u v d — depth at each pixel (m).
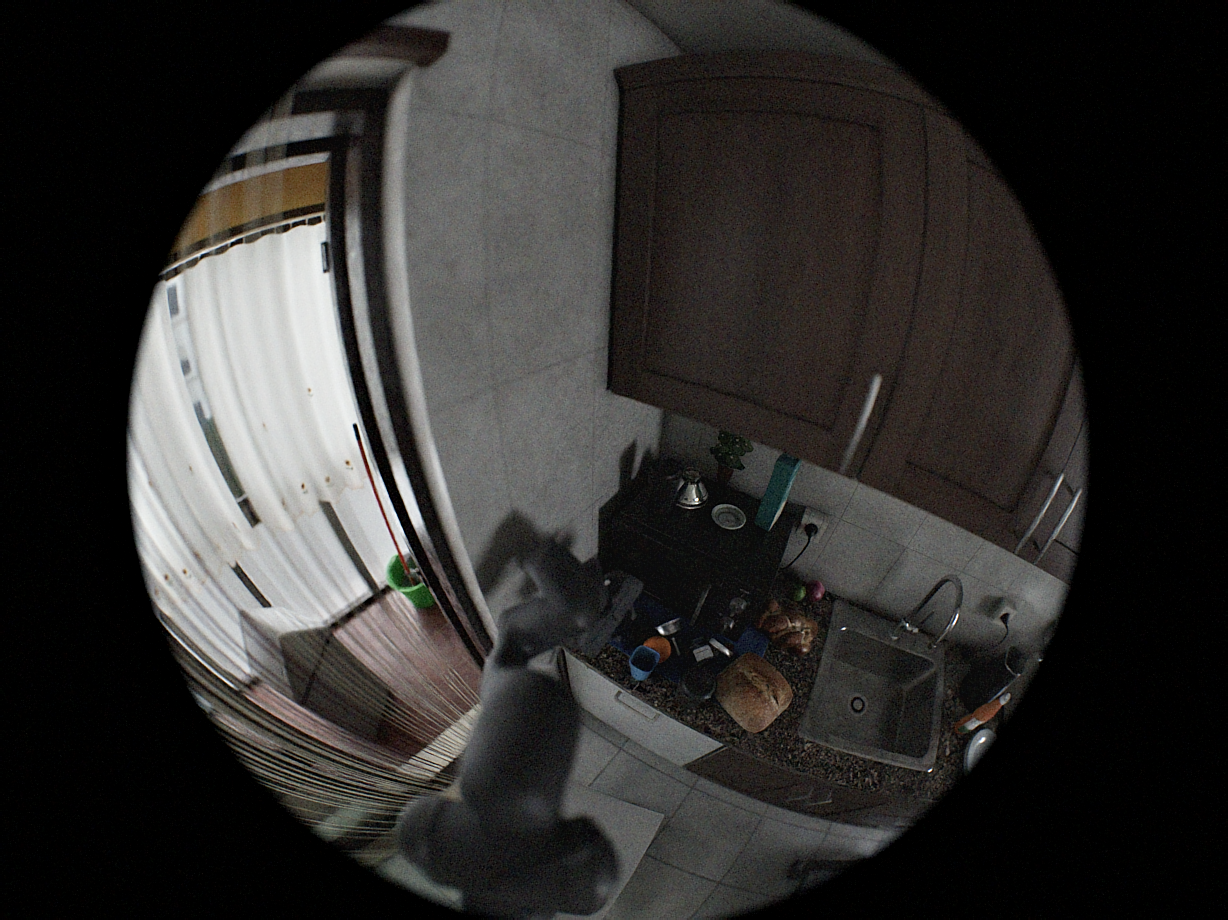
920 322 0.327
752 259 0.457
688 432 1.052
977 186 0.160
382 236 0.318
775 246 0.425
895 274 0.323
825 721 0.683
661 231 0.522
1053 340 0.159
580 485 0.801
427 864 0.101
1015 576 0.449
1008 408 0.263
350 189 0.280
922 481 0.405
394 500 0.638
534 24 0.210
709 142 0.390
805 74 0.224
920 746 0.414
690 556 0.776
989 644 0.526
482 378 0.470
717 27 0.307
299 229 0.726
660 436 1.111
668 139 0.422
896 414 0.404
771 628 0.797
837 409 0.474
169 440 0.484
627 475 1.001
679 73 0.324
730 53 0.250
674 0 0.233
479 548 0.581
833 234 0.361
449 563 0.636
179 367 0.481
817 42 0.242
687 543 0.809
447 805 0.173
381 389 0.416
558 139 0.379
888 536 0.751
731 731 0.600
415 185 0.266
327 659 0.869
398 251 0.305
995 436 0.293
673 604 0.887
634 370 0.680
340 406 1.239
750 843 0.679
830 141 0.282
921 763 0.346
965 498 0.353
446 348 0.401
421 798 0.170
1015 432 0.261
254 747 0.218
